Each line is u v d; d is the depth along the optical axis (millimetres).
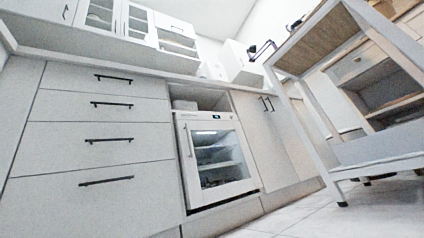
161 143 667
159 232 561
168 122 738
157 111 737
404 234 333
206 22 2327
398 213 436
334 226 457
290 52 922
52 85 581
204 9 2153
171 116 783
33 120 503
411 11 777
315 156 694
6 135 456
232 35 2637
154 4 1961
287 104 817
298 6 1659
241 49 2157
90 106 606
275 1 1921
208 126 811
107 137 580
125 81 737
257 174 804
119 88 704
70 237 416
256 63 2158
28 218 399
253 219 759
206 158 1161
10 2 928
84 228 436
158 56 1420
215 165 818
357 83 1058
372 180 957
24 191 418
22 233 383
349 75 995
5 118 474
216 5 2142
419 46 460
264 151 950
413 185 653
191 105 922
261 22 2124
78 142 530
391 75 1044
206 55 2238
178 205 577
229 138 991
